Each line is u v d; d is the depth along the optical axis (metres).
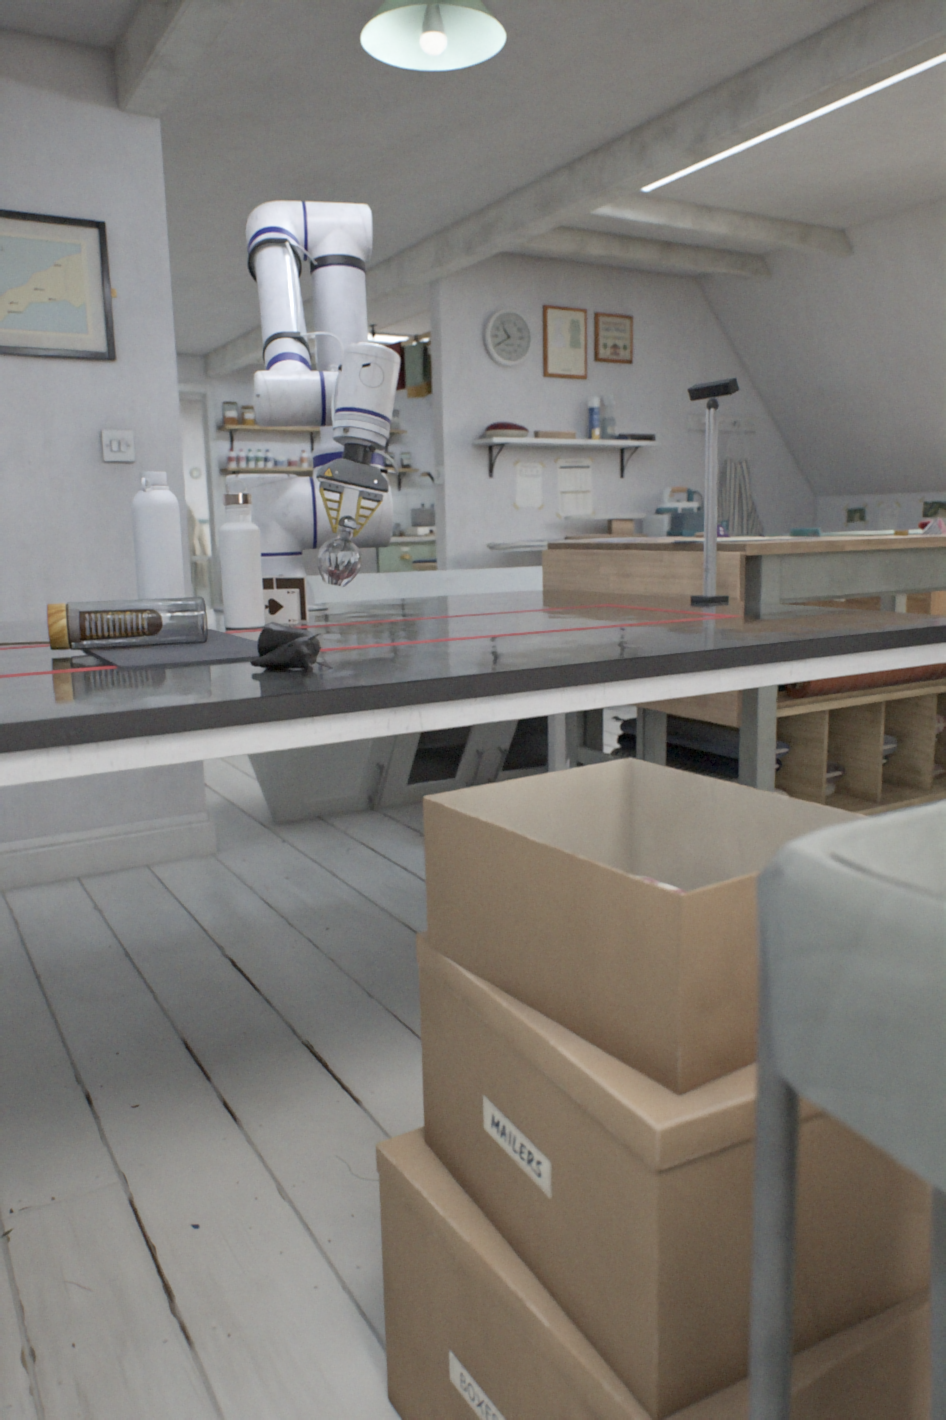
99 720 1.045
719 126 3.131
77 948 2.525
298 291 2.070
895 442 5.477
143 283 2.935
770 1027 0.541
